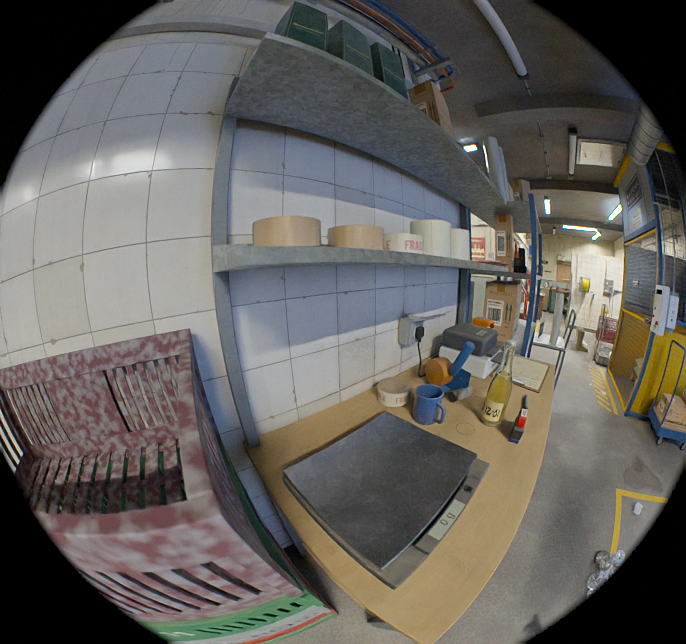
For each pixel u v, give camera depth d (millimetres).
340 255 264
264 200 435
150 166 254
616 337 1636
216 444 302
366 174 601
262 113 305
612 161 810
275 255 213
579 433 1066
